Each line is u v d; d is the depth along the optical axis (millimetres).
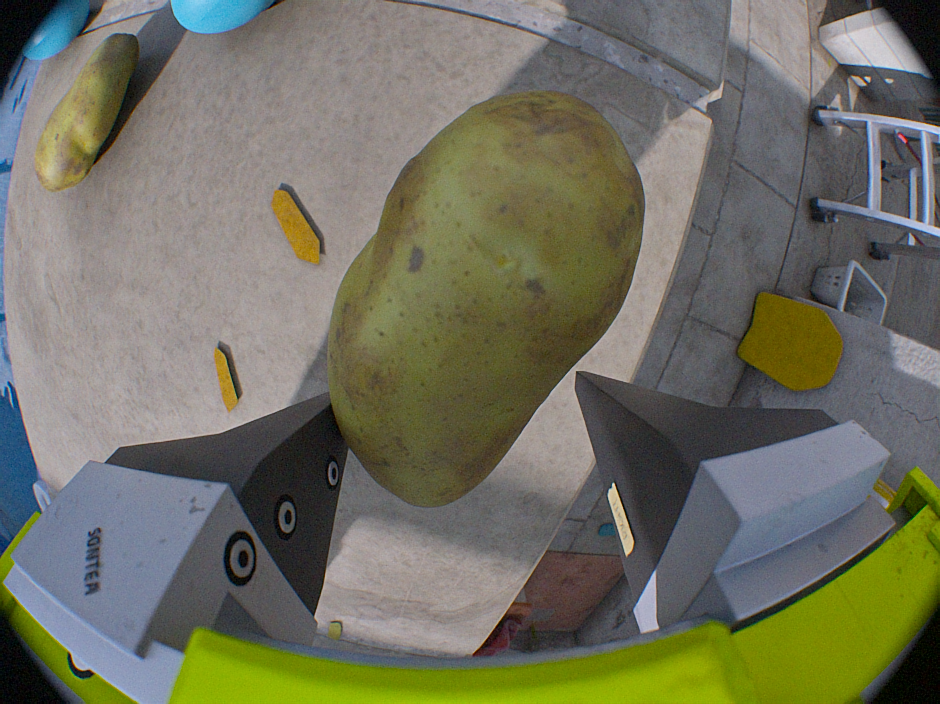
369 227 163
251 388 185
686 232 172
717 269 1077
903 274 1095
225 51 127
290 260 166
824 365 801
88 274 157
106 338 171
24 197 128
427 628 257
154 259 159
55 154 93
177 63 124
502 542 224
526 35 136
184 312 170
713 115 913
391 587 237
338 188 157
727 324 1139
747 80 859
